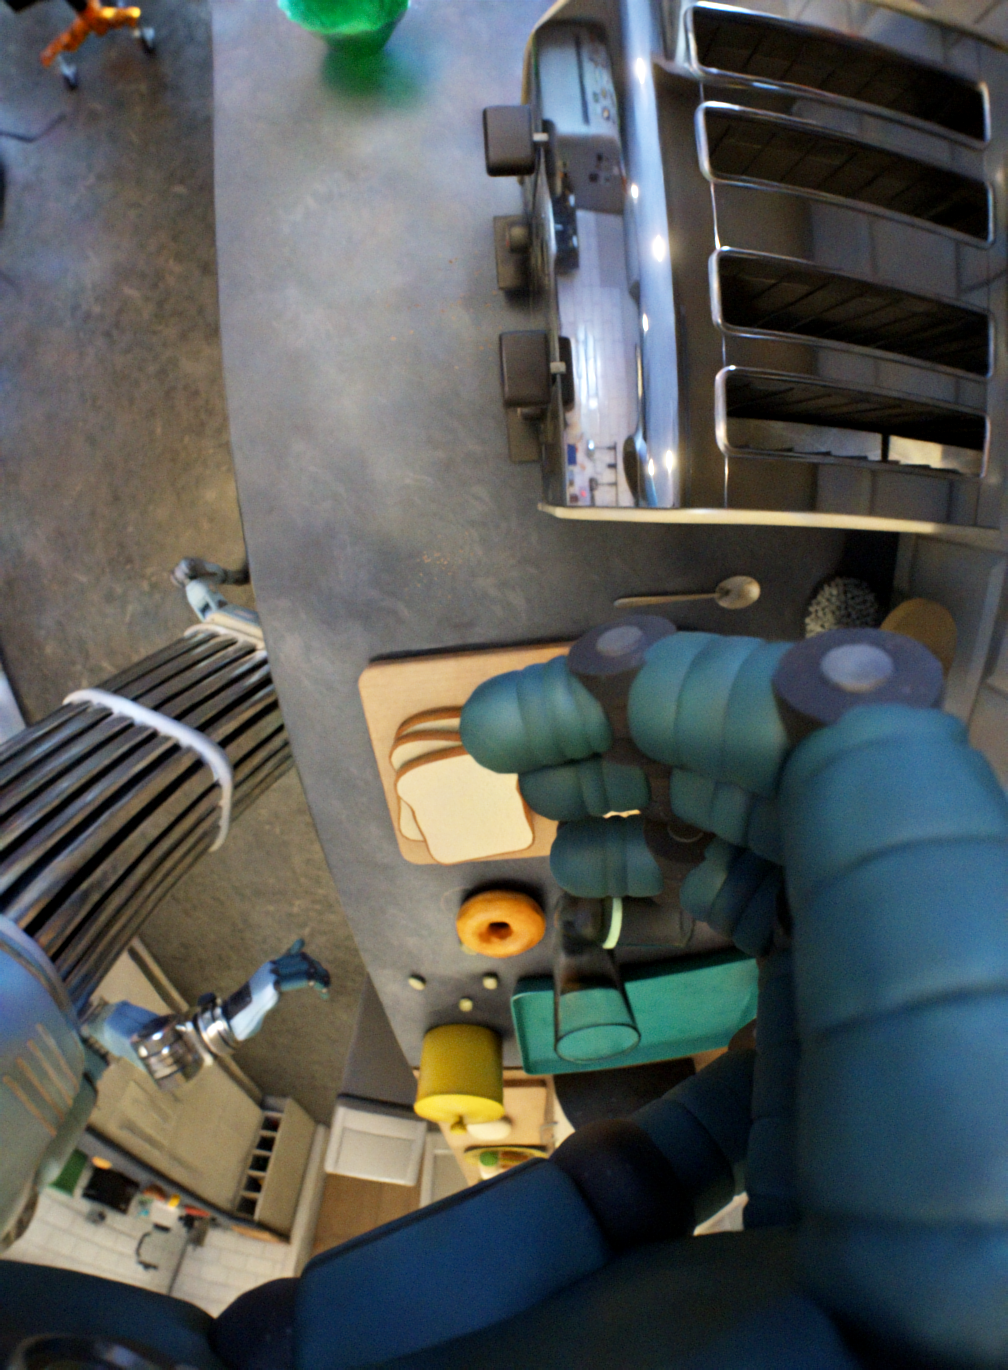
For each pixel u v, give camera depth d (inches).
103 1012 19.78
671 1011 24.95
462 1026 24.75
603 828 2.58
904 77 4.10
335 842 19.36
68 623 51.17
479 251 11.32
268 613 15.55
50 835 16.32
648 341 6.39
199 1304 60.67
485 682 2.12
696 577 15.29
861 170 5.15
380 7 7.64
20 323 35.85
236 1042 16.18
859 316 6.87
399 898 20.64
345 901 20.78
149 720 25.70
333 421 13.24
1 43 21.09
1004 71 3.54
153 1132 60.52
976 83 3.71
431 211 10.75
